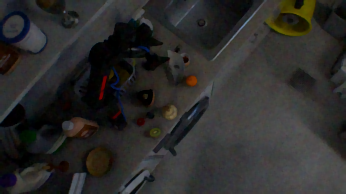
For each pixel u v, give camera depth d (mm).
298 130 2092
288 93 2169
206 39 1655
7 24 767
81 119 1179
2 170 1366
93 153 1320
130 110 1360
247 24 1396
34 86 1222
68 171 1323
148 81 1386
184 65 1259
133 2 1408
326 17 2284
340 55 2190
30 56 875
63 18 876
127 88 1354
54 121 1395
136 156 1301
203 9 1706
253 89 2211
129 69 1402
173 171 2131
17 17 768
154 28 1455
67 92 1426
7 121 1052
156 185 2121
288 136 2090
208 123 2188
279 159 2058
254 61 2267
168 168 2141
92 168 1307
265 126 2129
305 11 1927
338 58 2187
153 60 852
